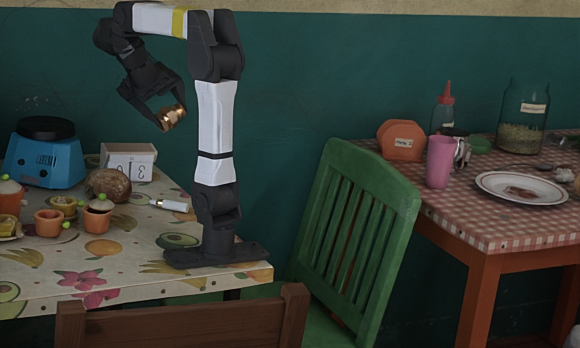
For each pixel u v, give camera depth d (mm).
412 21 2785
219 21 1865
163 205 2146
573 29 3090
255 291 2561
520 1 2949
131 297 1802
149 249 1948
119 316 1423
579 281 3344
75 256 1880
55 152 2172
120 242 1963
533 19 2998
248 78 2595
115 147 2268
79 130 2419
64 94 2370
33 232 1960
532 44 3030
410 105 2884
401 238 2265
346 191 2485
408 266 3097
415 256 3097
